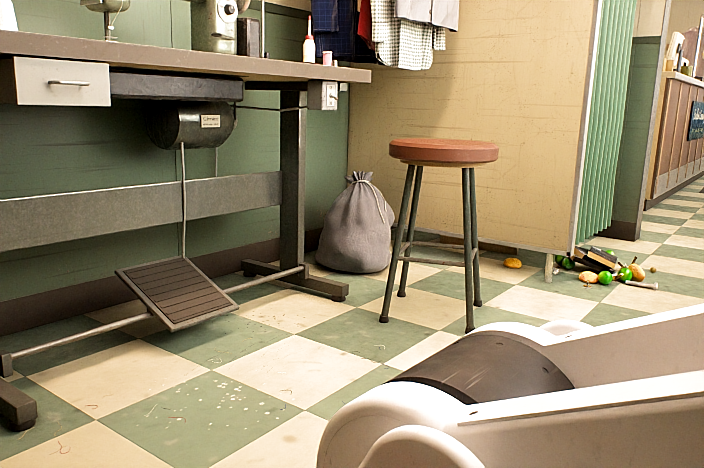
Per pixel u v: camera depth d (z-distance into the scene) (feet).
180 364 4.859
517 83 7.305
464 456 1.052
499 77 7.431
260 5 7.183
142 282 5.237
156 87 4.704
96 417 4.018
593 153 7.646
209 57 4.428
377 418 1.270
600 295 7.018
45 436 3.777
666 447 0.902
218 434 3.859
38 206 4.566
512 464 1.076
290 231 6.785
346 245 7.373
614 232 10.155
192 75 4.974
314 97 5.780
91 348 5.115
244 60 4.708
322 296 6.676
